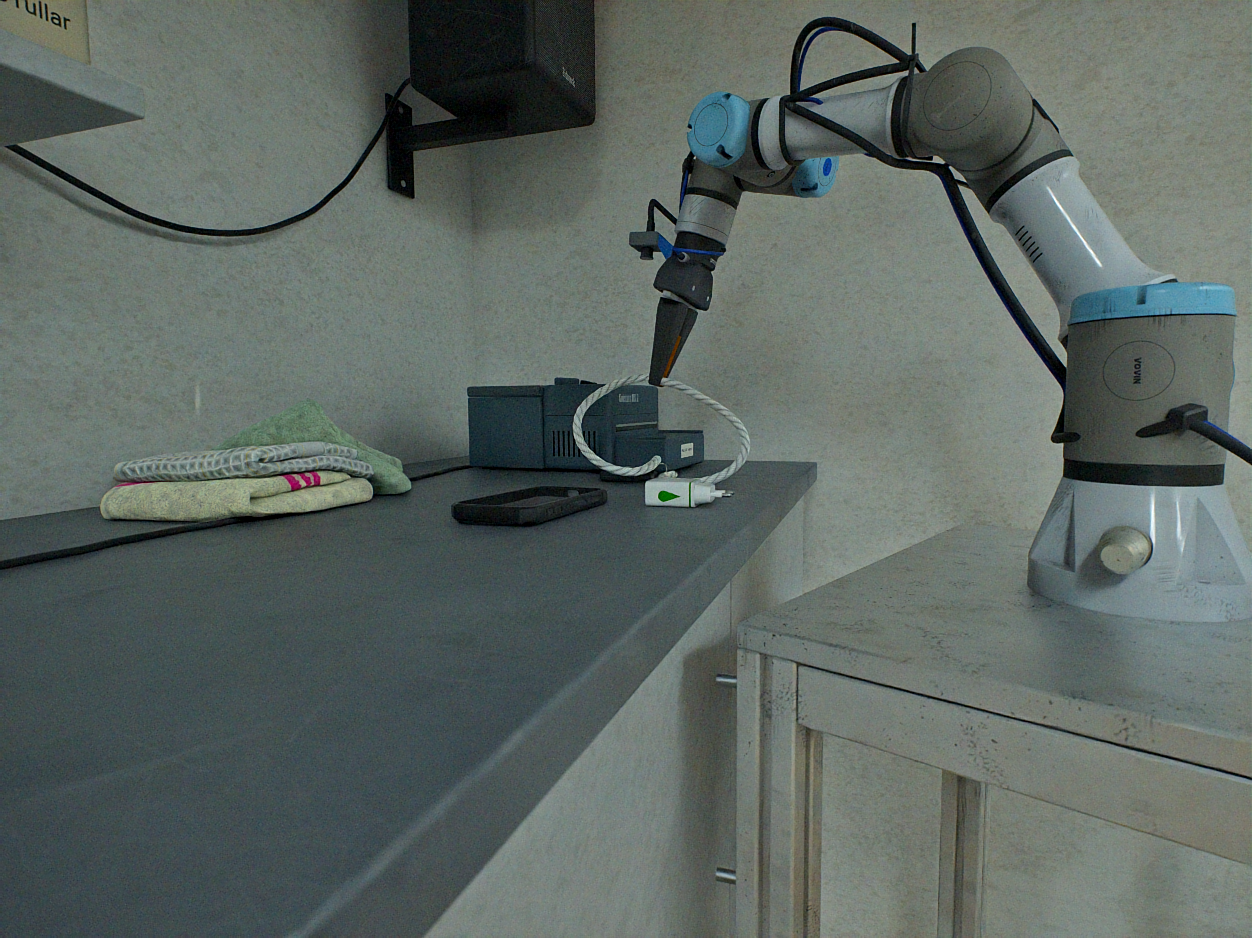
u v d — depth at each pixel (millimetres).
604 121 1217
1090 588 461
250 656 280
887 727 386
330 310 989
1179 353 441
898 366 1093
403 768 194
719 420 1193
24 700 240
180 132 775
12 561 436
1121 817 319
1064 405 546
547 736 231
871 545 1128
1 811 175
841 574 1147
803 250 1126
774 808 433
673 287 797
